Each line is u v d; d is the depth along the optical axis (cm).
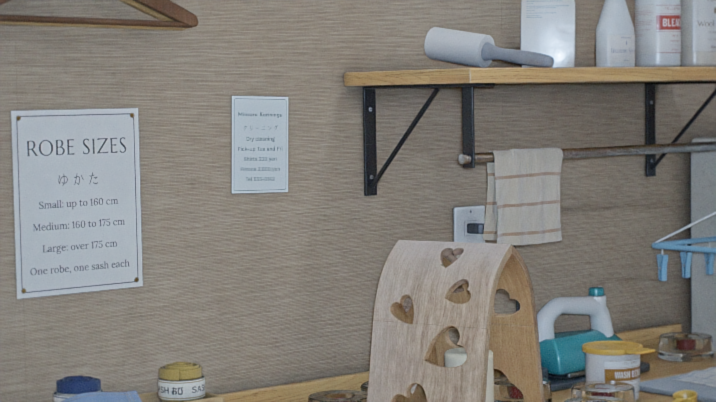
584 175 288.7
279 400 245.0
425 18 263.5
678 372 276.3
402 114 261.3
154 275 233.0
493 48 245.9
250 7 241.7
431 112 265.2
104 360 228.4
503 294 277.2
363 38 255.5
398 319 221.9
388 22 258.6
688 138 306.2
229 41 239.5
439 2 265.3
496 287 216.4
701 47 268.0
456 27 267.9
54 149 221.8
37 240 220.8
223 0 238.6
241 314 242.9
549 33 256.8
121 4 227.8
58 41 221.8
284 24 245.7
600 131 290.8
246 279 243.2
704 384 259.1
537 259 282.1
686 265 281.8
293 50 247.0
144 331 232.3
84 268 225.5
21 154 218.7
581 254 289.0
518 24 276.8
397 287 223.1
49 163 221.5
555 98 283.3
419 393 232.3
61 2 221.8
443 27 266.1
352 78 251.4
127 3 223.4
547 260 283.6
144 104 230.8
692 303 305.9
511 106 276.6
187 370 221.5
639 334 296.1
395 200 261.1
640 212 298.5
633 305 298.3
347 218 255.0
